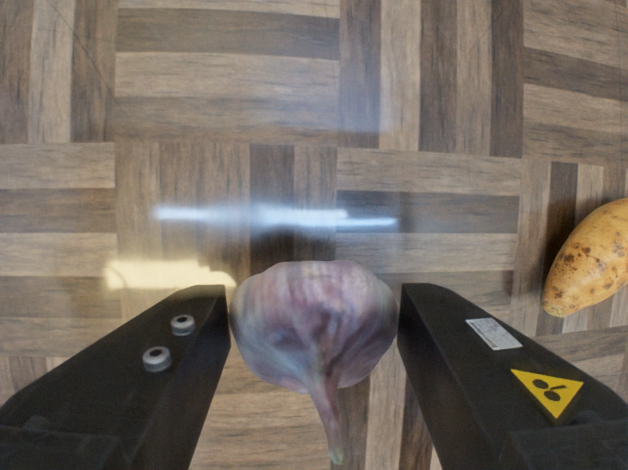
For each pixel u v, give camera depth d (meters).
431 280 0.229
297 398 0.224
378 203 0.217
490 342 0.086
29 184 0.182
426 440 0.245
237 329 0.113
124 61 0.183
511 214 0.233
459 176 0.223
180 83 0.190
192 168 0.197
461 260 0.231
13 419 0.059
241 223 0.205
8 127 0.176
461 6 0.210
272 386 0.220
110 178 0.190
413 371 0.106
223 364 0.115
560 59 0.226
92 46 0.179
